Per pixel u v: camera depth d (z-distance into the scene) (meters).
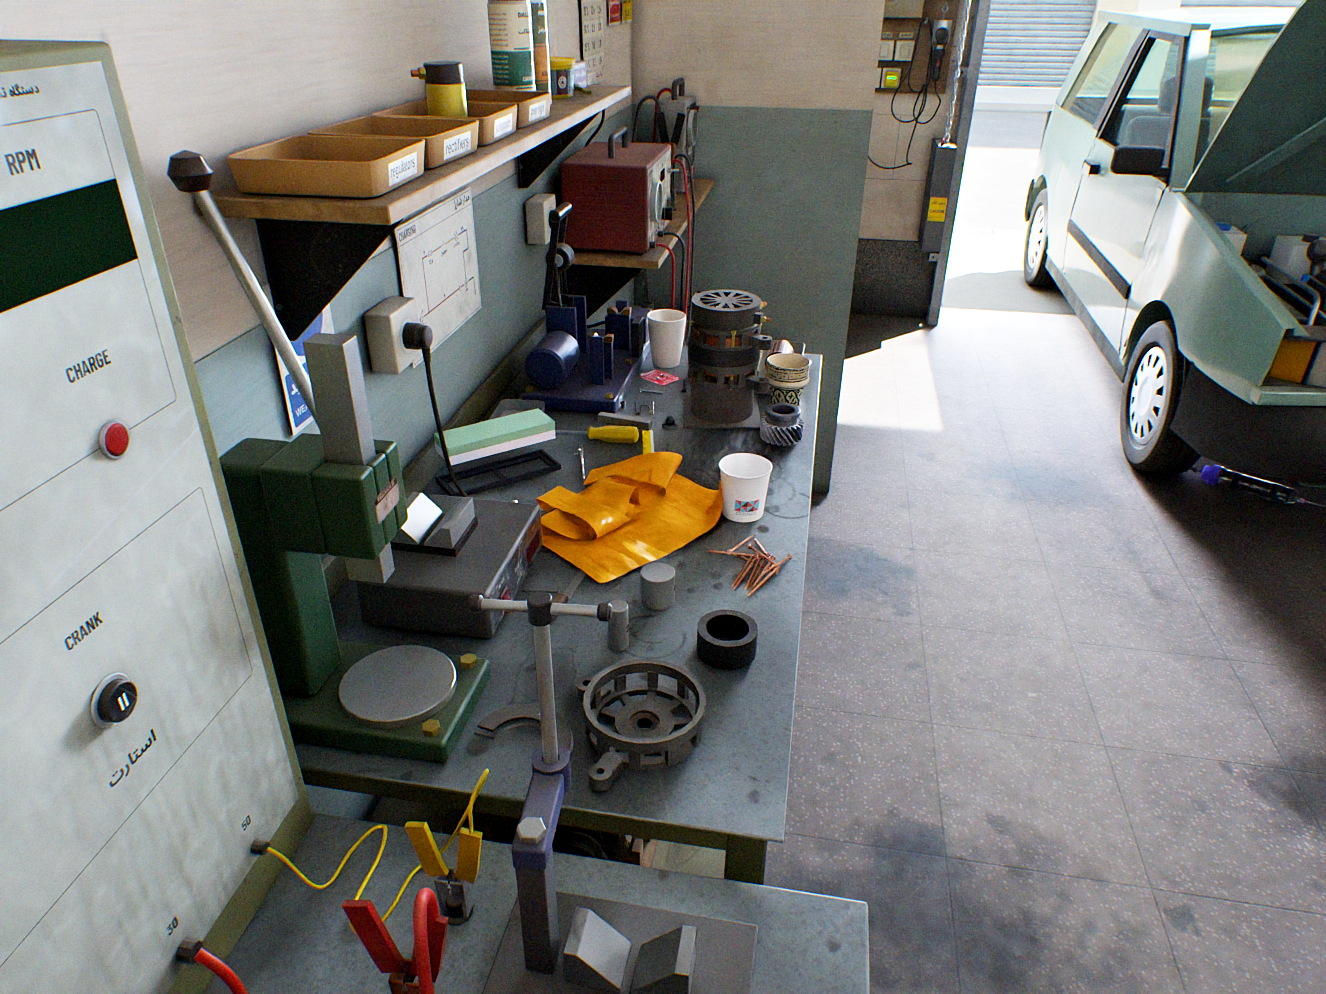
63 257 0.538
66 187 0.536
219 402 0.952
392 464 0.879
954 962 1.700
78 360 0.557
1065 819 1.989
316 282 1.006
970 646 2.500
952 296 5.224
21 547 0.529
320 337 0.802
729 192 2.797
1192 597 2.702
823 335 2.963
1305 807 2.020
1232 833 1.958
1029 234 5.483
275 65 0.994
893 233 4.710
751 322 1.569
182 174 0.793
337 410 0.820
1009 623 2.590
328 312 1.136
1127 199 3.706
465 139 1.058
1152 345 3.311
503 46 1.371
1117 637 2.537
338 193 0.866
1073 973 1.682
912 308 4.872
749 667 1.078
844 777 2.090
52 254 0.530
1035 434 3.657
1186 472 3.312
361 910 0.683
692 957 0.728
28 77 0.504
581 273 2.122
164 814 0.677
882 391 4.028
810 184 2.742
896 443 3.581
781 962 0.778
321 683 0.991
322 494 0.836
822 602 2.672
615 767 0.916
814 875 1.862
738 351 1.576
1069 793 2.052
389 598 1.104
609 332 1.885
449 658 1.044
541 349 1.677
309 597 0.949
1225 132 2.991
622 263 1.992
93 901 0.614
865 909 0.823
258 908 0.821
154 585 0.643
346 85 1.140
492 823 1.351
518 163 1.767
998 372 4.226
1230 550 2.924
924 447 3.552
